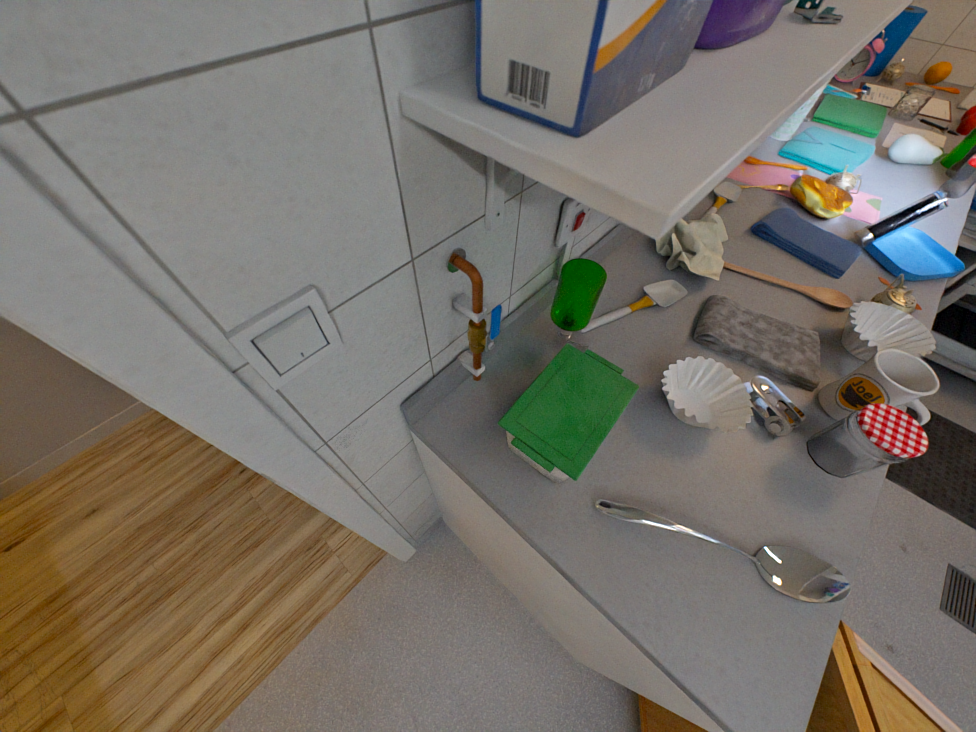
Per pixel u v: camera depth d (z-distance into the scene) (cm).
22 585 125.3
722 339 71.7
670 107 28.1
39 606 122.2
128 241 22.1
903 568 134.0
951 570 133.6
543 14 21.3
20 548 131.5
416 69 29.0
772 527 55.2
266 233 27.9
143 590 125.3
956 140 126.4
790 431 61.2
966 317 177.9
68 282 20.6
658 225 21.2
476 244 49.2
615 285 83.3
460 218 43.6
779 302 81.4
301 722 108.0
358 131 28.5
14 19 15.2
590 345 73.6
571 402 55.1
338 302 37.3
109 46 17.4
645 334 75.5
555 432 52.3
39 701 109.3
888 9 44.9
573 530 54.3
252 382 35.2
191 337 27.7
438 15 27.8
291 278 31.7
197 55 19.7
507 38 23.4
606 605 49.2
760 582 51.1
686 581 51.0
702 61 33.7
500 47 24.1
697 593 50.2
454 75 30.6
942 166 116.3
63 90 17.2
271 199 26.7
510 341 73.7
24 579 126.3
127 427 157.9
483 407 65.3
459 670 115.3
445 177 38.0
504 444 61.6
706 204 101.8
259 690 111.7
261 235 27.7
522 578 85.2
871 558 135.6
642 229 22.0
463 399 66.2
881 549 137.4
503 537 68.4
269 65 22.2
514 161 25.4
